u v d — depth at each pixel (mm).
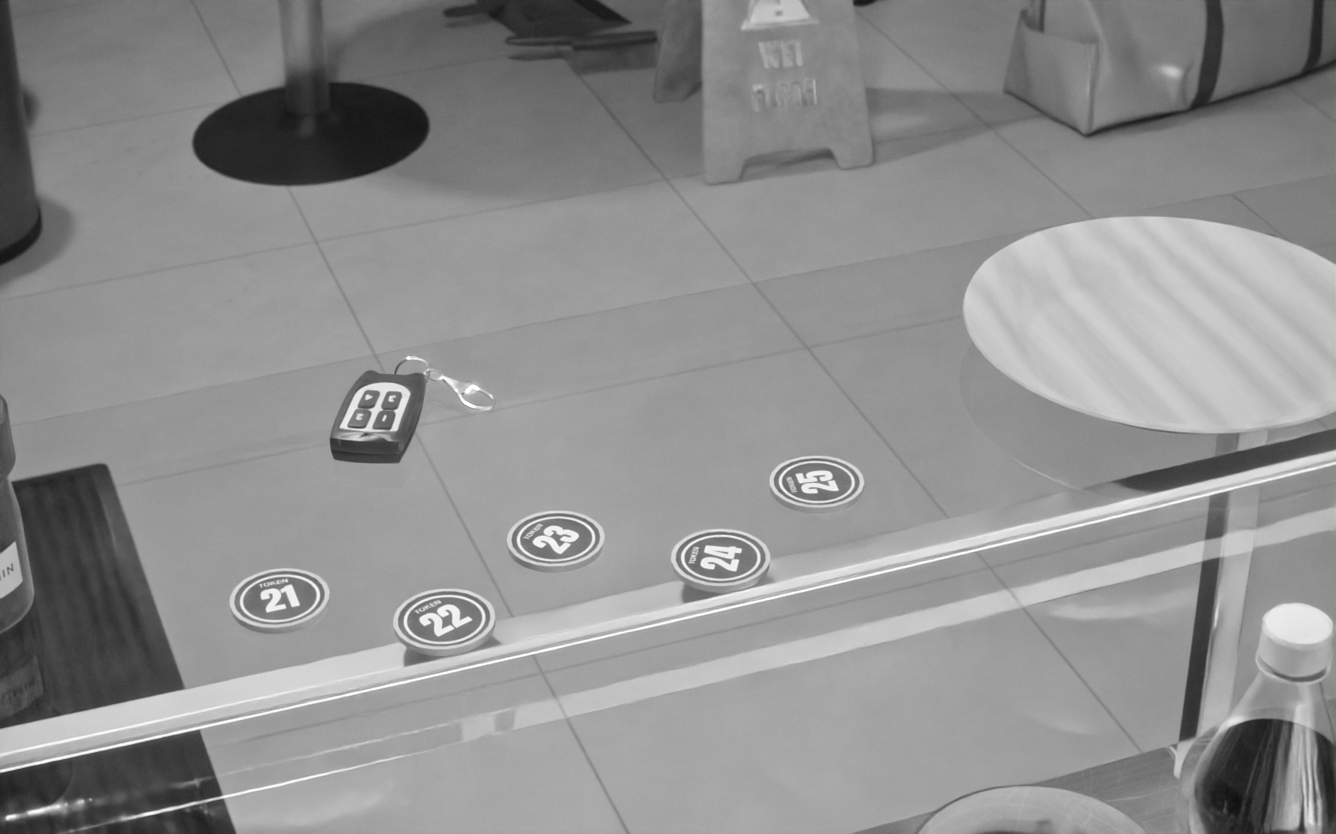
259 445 3379
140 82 4464
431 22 4679
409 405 1014
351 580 3100
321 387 3511
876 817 2697
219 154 4166
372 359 3577
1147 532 3166
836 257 3829
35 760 866
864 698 2880
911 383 3498
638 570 3112
